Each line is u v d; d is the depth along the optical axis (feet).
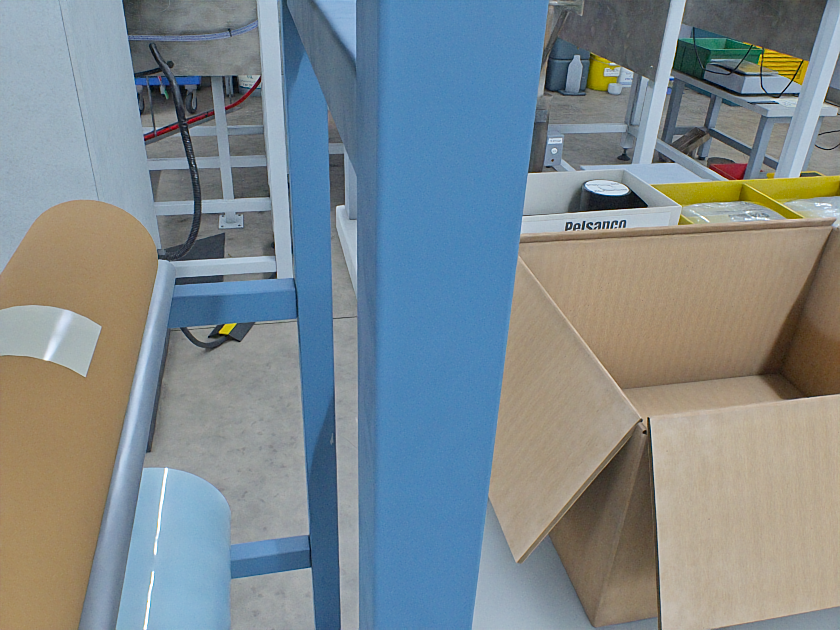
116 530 1.174
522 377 1.246
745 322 1.729
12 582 0.823
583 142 13.897
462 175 0.463
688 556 0.969
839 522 1.017
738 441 0.983
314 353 2.188
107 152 4.839
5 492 0.908
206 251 8.388
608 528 1.093
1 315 1.242
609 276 1.574
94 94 4.577
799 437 1.003
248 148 12.765
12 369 1.105
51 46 4.136
